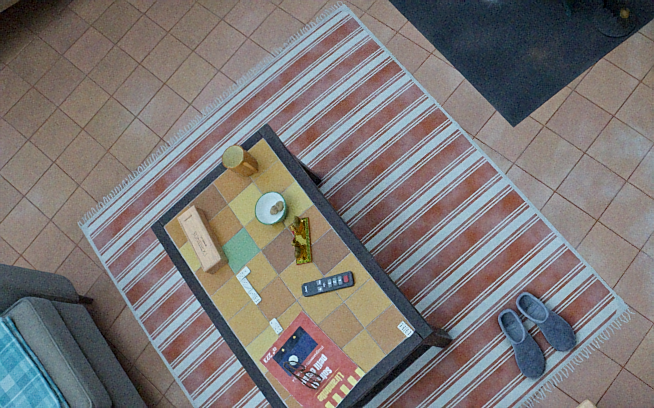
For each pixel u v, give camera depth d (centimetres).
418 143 221.6
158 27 232.9
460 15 233.2
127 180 218.4
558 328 202.2
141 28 232.8
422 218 215.7
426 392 203.4
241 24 232.9
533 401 203.7
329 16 233.3
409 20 232.6
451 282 211.2
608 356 207.3
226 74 228.0
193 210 166.5
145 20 233.7
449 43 230.4
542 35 231.5
